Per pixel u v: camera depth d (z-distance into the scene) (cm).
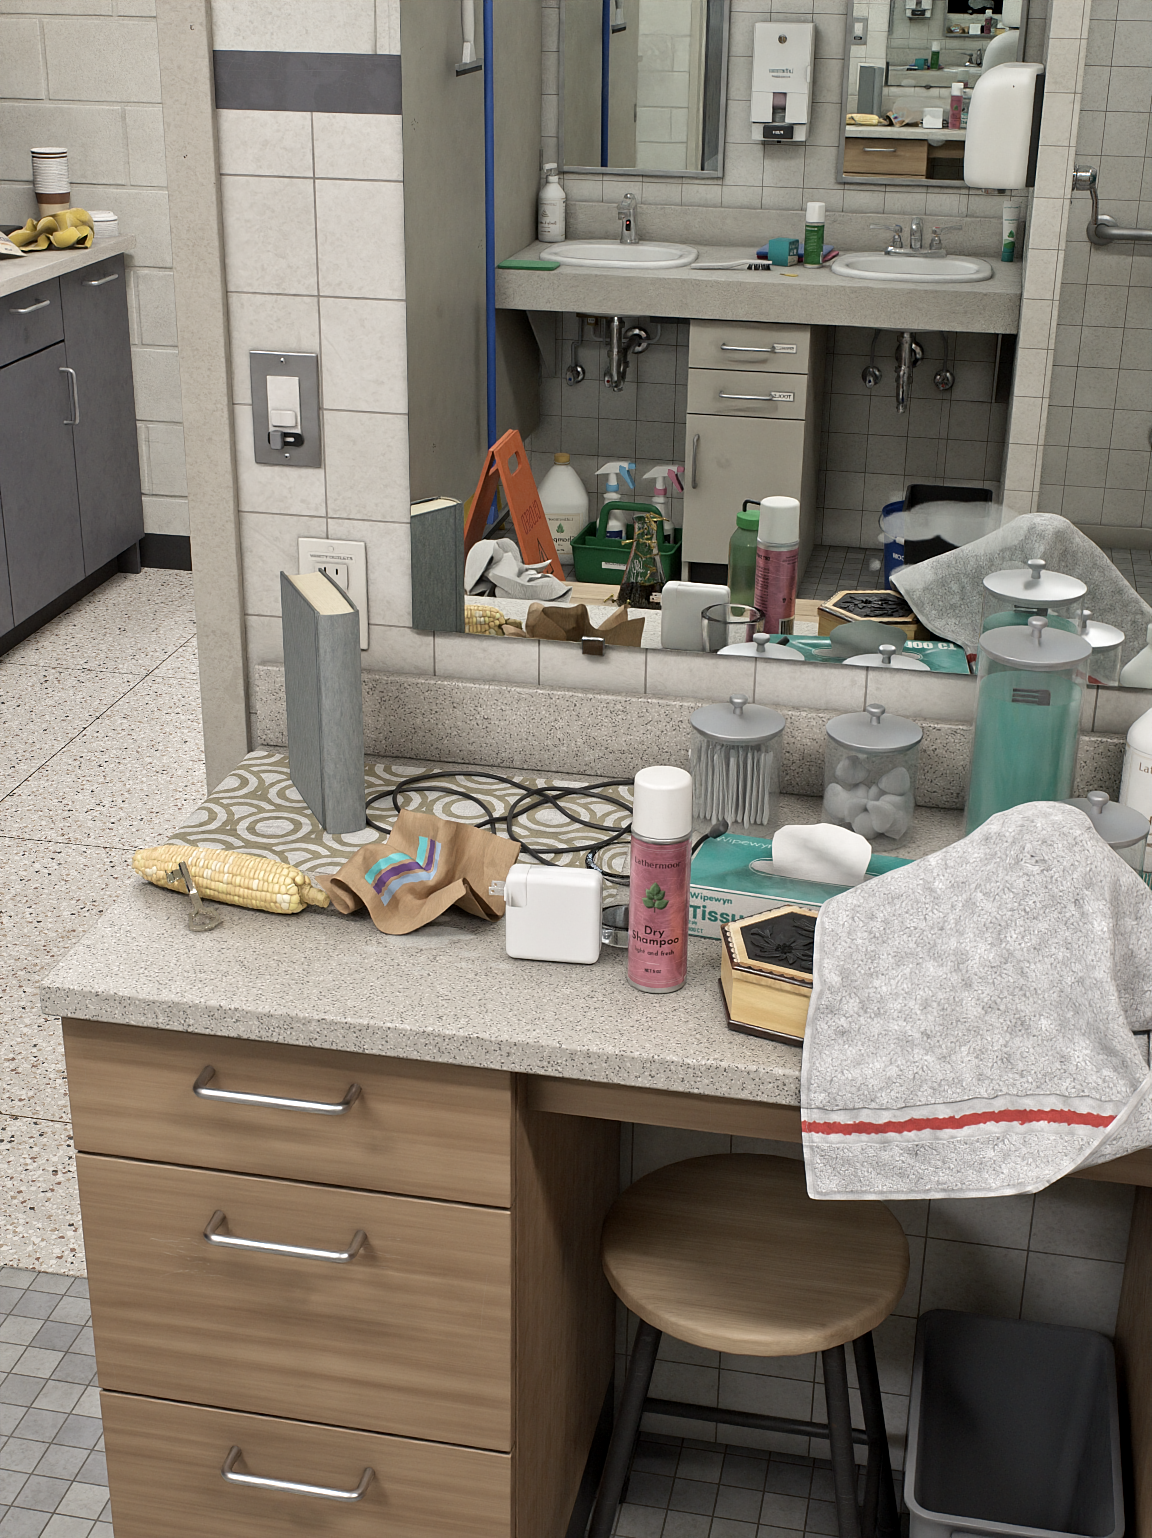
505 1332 173.1
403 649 208.2
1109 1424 197.7
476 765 209.5
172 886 180.8
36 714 454.0
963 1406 216.1
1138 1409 194.8
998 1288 223.6
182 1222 175.7
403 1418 179.3
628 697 203.2
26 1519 227.4
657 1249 192.9
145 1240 177.4
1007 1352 212.9
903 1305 227.1
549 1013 162.5
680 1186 202.6
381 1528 184.9
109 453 519.9
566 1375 203.5
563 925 168.4
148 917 177.1
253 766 207.6
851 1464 189.4
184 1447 186.1
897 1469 236.2
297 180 191.5
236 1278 176.9
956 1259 223.3
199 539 206.8
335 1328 176.8
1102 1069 150.9
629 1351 237.5
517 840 190.4
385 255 192.6
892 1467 236.2
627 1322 235.9
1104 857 152.2
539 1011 162.8
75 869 381.1
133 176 513.9
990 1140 152.1
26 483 475.9
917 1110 153.0
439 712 208.0
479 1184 167.6
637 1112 167.4
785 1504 231.0
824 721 199.7
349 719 188.9
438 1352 175.5
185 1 185.9
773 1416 220.3
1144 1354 194.1
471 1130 165.7
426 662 208.3
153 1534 191.2
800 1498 231.9
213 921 174.9
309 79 187.5
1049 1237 219.7
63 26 502.7
